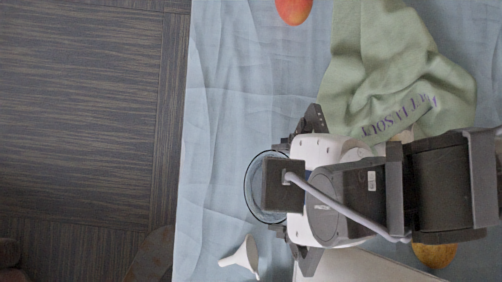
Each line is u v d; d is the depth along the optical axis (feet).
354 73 3.002
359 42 3.043
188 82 3.072
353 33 3.045
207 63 3.040
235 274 2.993
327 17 3.062
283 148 2.300
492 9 3.053
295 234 2.117
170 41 5.290
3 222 5.216
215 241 2.996
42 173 5.237
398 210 1.562
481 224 1.463
